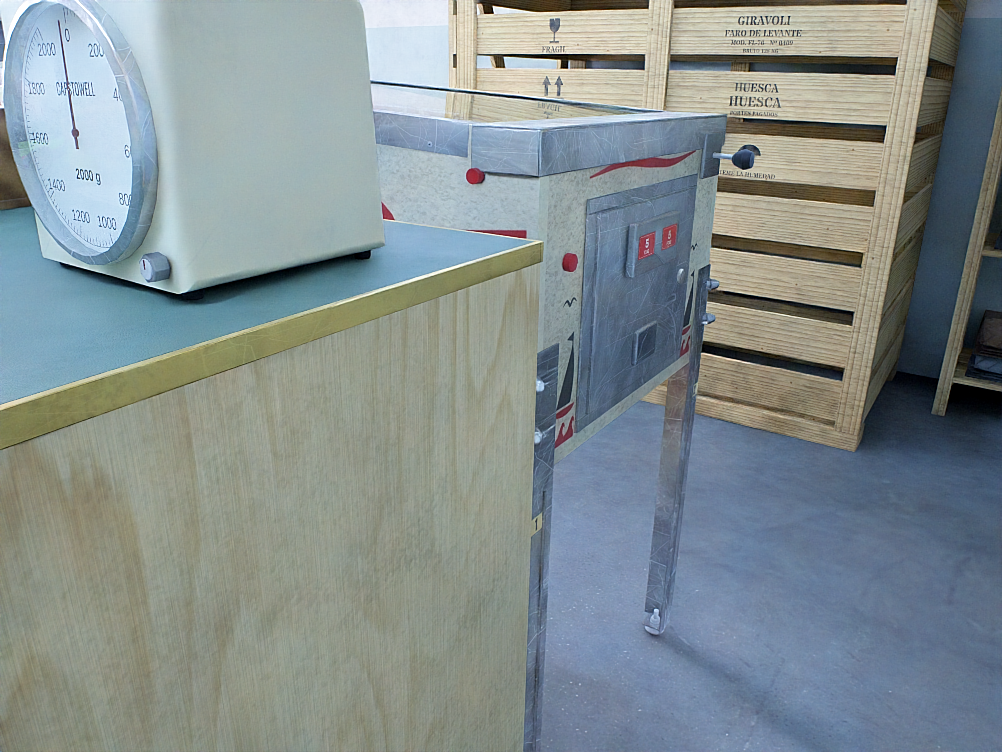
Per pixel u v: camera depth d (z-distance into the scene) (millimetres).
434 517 554
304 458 432
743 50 2171
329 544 465
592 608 1609
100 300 428
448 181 852
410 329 487
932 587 1684
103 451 328
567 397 950
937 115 2368
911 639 1523
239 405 385
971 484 2126
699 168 1167
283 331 398
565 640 1515
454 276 512
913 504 2021
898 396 2728
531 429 650
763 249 2402
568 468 2188
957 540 1861
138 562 354
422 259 534
